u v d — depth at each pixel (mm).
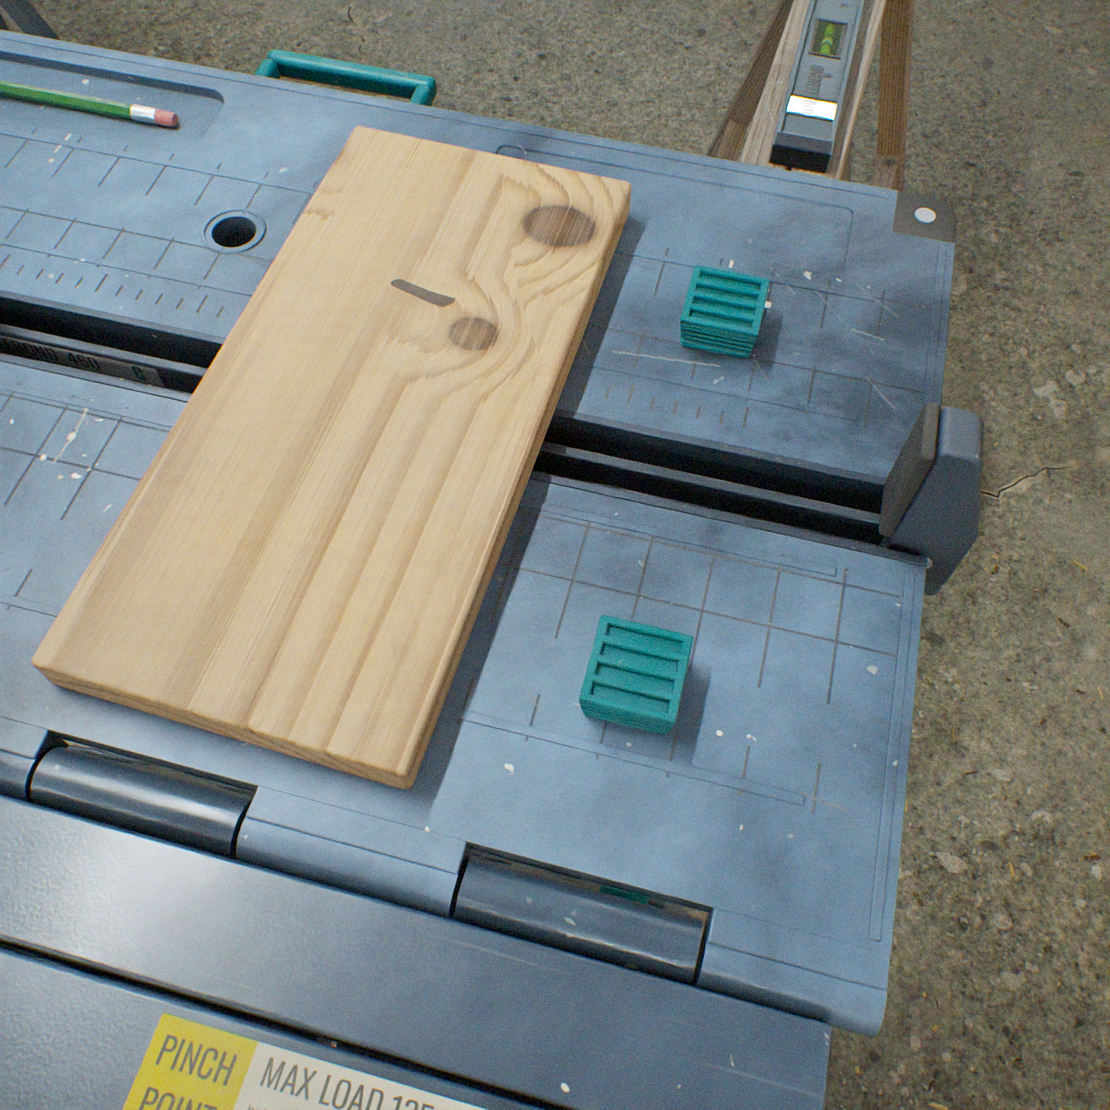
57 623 362
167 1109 303
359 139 492
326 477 394
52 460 420
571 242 459
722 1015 318
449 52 2027
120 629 361
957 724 1331
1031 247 1770
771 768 358
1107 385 1617
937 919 1208
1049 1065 1131
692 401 439
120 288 468
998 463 1540
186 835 349
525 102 1952
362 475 394
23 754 358
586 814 349
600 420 433
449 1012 318
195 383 452
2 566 395
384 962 325
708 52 2035
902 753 361
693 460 436
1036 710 1341
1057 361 1641
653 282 474
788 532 406
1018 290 1718
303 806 350
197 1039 313
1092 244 1775
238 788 1040
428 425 407
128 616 363
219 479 393
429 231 461
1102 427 1575
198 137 531
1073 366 1636
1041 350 1652
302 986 321
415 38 2049
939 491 371
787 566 398
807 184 508
